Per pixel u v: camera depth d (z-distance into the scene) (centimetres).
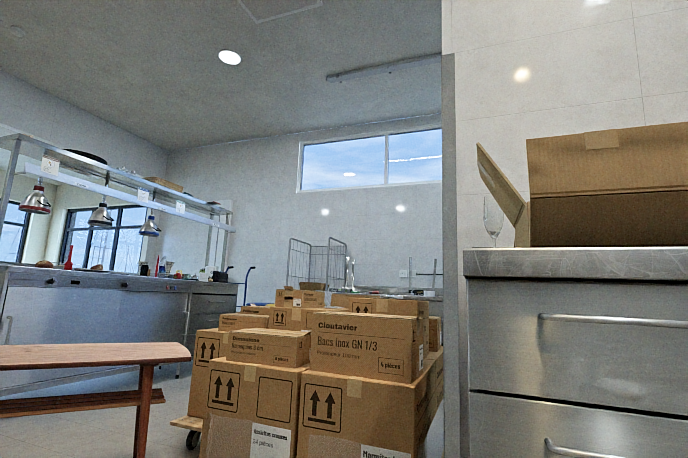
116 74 382.1
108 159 491.9
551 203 63.6
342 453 114.1
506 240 127.3
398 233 422.0
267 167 508.5
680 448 53.5
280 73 367.4
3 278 211.3
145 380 140.4
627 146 61.5
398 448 108.6
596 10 130.3
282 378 126.1
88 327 255.0
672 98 117.0
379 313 153.4
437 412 164.4
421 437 120.2
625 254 56.3
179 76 380.5
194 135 523.3
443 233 135.4
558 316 58.6
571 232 63.6
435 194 414.5
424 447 125.9
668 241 59.0
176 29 312.1
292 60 346.2
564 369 60.4
